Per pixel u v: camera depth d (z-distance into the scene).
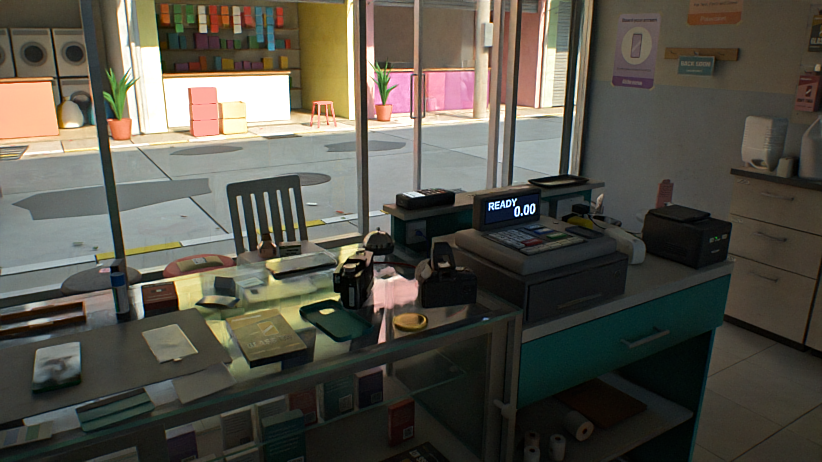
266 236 2.980
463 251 1.404
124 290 1.154
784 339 3.036
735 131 3.456
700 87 3.601
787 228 2.887
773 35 3.191
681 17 3.635
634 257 1.597
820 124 2.726
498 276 1.295
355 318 1.176
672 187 3.621
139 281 2.599
